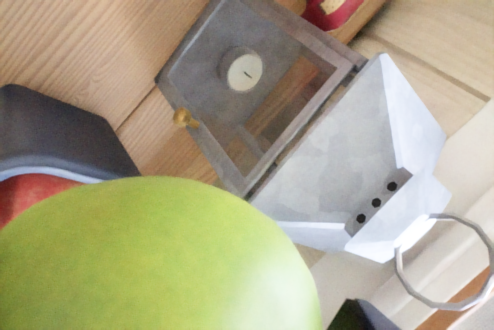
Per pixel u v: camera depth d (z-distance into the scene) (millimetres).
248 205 71
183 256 53
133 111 361
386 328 70
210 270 54
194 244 55
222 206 65
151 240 54
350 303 75
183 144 407
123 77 333
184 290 51
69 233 55
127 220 57
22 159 198
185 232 56
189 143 410
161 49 334
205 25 316
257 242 62
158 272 51
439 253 301
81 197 65
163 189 65
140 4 304
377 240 214
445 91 379
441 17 405
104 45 309
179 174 429
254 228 64
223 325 51
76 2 282
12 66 287
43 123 259
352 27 420
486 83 354
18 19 271
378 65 201
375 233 212
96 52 310
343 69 214
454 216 210
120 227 56
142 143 382
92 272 50
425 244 323
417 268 305
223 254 56
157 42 328
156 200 61
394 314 312
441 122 363
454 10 400
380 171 215
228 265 55
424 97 381
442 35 397
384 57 201
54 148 237
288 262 64
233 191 242
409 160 223
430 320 303
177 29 330
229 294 53
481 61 364
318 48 230
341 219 223
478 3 396
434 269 299
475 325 348
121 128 363
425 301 206
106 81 328
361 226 217
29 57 289
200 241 56
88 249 52
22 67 291
